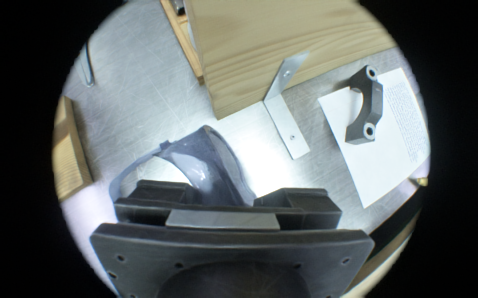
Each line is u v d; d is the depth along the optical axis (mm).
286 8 87
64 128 199
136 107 233
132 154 226
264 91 213
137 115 232
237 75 141
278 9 86
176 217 57
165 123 234
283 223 67
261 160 239
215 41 90
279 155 242
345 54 213
